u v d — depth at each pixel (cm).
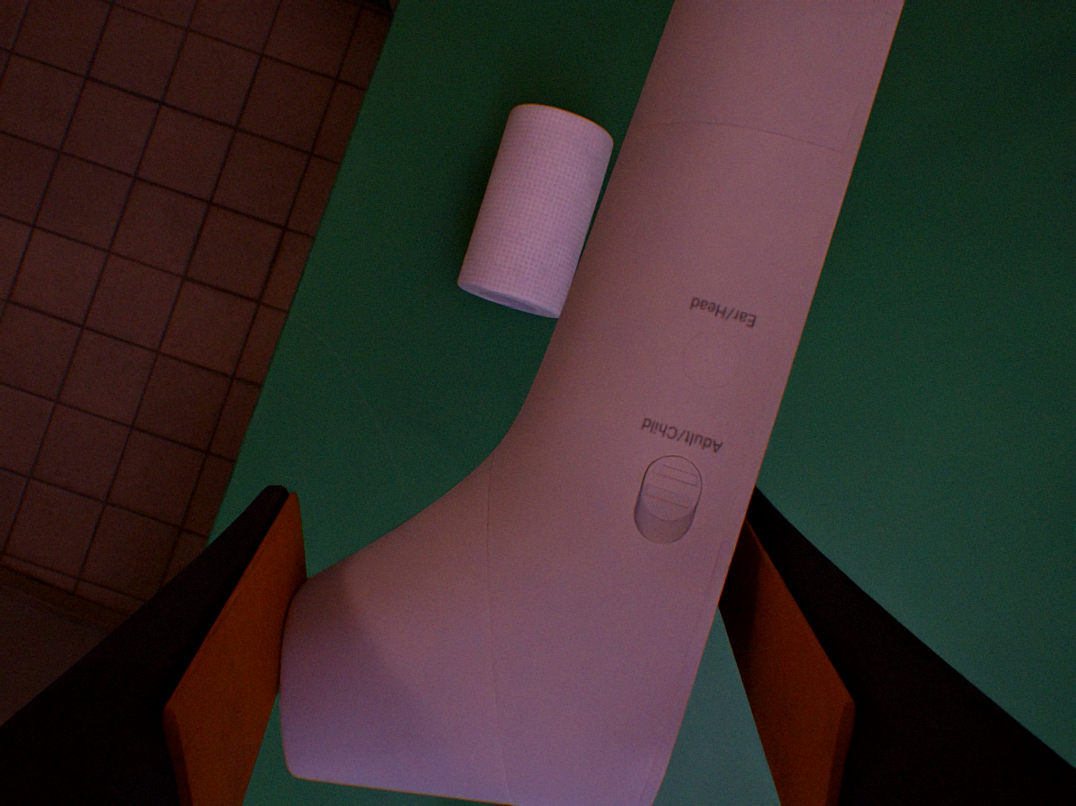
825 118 9.4
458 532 10.3
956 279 39.7
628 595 9.5
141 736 7.1
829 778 7.8
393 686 9.9
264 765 38.7
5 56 118.5
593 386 10.0
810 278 9.4
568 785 9.7
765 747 9.8
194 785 7.8
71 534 117.3
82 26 118.8
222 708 8.5
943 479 39.5
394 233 39.3
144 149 118.8
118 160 118.5
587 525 9.6
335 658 10.2
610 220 10.6
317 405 39.1
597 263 10.6
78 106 118.7
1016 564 39.5
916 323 39.7
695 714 39.1
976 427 39.6
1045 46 40.0
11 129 118.4
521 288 35.0
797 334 9.4
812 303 39.6
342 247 39.3
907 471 39.5
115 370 117.9
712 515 9.4
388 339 39.2
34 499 117.4
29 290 117.9
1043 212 39.9
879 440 39.5
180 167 118.6
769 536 10.3
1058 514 39.6
